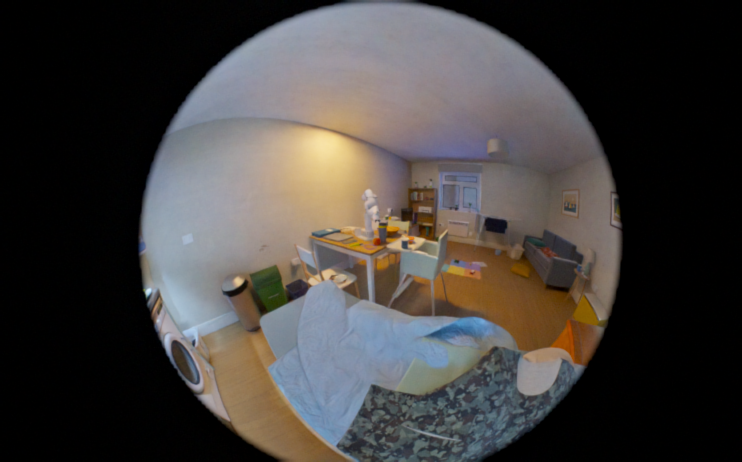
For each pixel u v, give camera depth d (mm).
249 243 1135
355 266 2542
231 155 723
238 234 1011
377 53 371
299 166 1469
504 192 2642
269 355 723
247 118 674
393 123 1610
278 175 1278
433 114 1253
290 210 1514
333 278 1286
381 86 804
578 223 711
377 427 86
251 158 939
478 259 2587
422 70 531
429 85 721
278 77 372
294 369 191
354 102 1059
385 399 145
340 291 482
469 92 656
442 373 188
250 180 1012
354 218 2468
